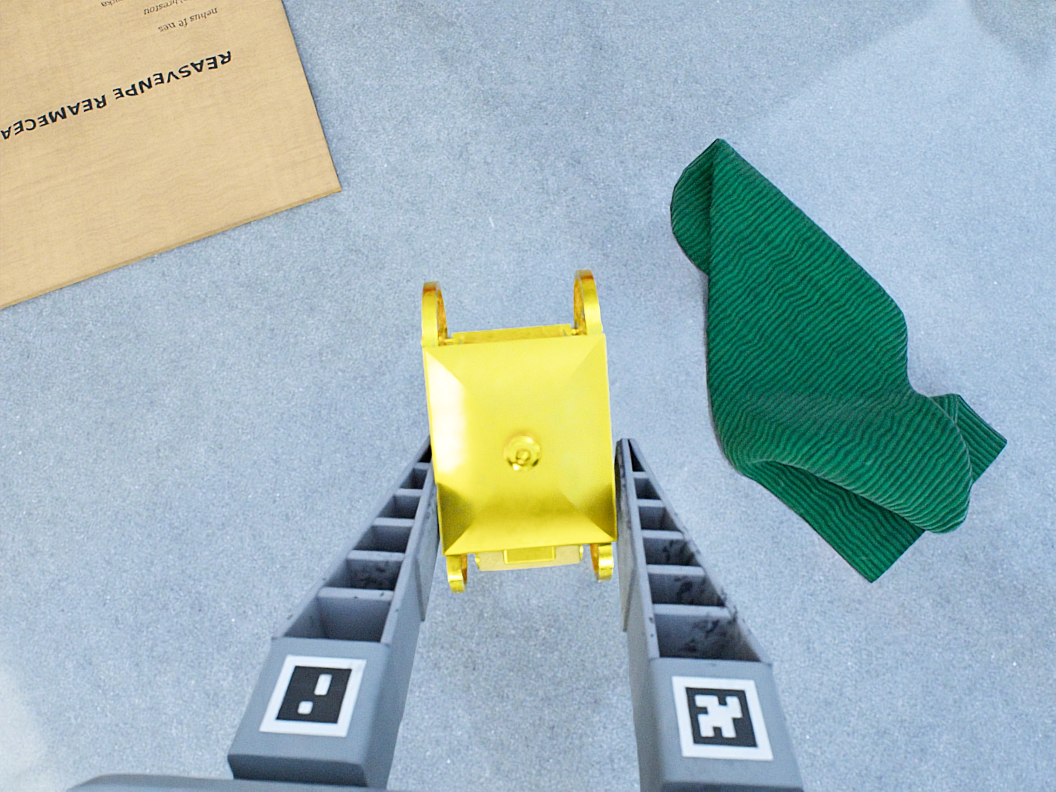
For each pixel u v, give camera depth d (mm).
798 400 272
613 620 264
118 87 322
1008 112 305
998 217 294
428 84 320
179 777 101
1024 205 295
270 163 310
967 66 311
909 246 293
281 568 274
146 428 289
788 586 264
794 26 319
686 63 317
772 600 264
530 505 166
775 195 284
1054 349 280
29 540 280
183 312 299
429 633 266
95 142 316
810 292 280
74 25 328
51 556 278
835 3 321
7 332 301
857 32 317
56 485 285
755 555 267
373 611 138
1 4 332
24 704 266
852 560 263
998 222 293
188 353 295
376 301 297
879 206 297
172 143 314
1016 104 305
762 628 261
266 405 289
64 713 265
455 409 164
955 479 249
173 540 278
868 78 311
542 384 163
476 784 253
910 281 289
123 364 295
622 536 164
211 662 267
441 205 306
